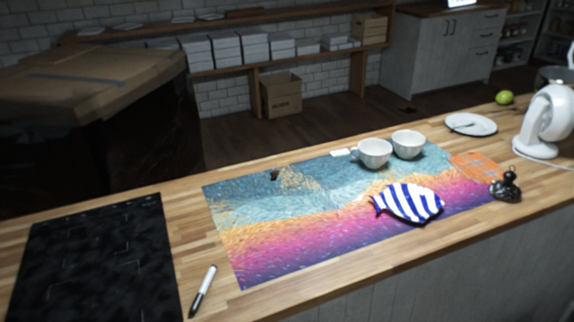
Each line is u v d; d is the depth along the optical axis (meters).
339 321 0.963
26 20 2.836
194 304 0.818
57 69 2.021
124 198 1.190
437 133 1.492
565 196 1.123
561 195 1.127
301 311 0.851
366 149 1.328
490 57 4.177
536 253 1.250
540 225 1.154
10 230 1.076
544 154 1.291
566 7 4.680
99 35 2.817
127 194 1.208
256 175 1.276
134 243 1.008
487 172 1.231
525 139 1.330
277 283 0.882
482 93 4.140
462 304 1.216
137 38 3.207
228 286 0.879
